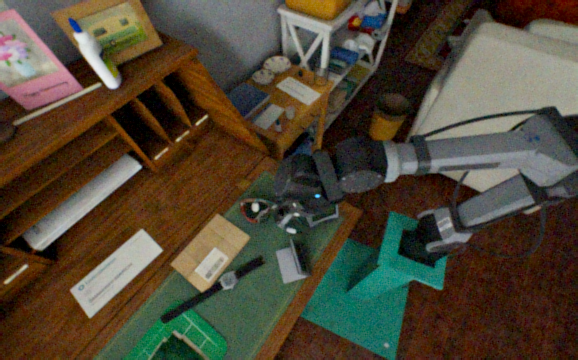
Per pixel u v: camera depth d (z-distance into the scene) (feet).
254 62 4.146
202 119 2.760
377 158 1.034
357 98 6.703
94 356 1.819
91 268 2.142
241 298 1.999
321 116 4.601
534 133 0.994
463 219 1.588
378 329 3.925
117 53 2.031
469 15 8.710
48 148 1.654
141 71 2.039
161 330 1.889
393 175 1.041
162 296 2.017
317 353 3.817
